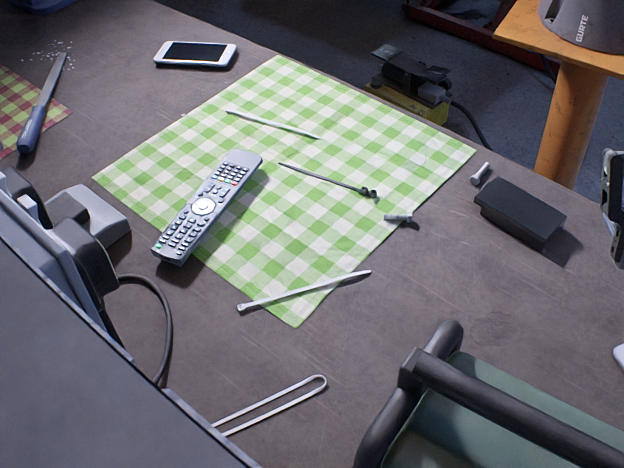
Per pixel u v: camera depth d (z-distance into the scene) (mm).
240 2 3035
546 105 2415
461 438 445
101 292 366
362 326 716
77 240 348
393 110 974
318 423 639
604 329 698
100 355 150
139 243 810
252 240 804
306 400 657
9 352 151
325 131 943
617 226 543
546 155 1384
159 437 136
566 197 841
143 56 1110
